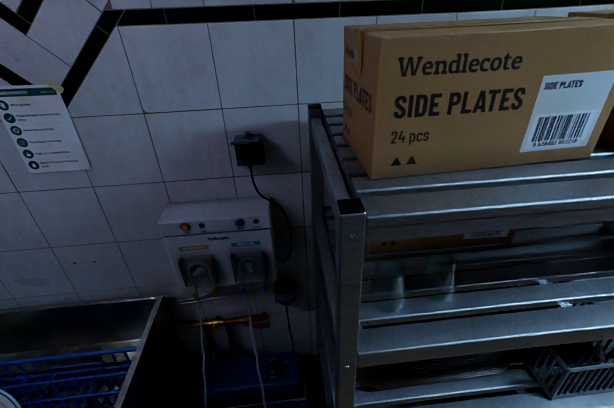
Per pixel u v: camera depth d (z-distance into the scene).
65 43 0.769
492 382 0.848
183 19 0.767
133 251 1.086
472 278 0.733
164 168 0.949
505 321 0.635
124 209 1.004
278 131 0.927
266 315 1.284
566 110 0.507
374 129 0.477
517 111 0.494
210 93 0.856
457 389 0.835
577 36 0.451
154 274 1.145
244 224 0.944
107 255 1.084
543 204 0.453
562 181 0.499
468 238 0.812
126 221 1.026
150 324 1.043
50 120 0.850
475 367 0.822
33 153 0.887
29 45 0.764
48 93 0.817
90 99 0.835
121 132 0.885
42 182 0.935
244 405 1.293
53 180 0.935
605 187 0.480
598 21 0.483
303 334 1.387
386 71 0.437
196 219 0.924
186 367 1.374
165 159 0.936
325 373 1.217
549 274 0.735
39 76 0.798
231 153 0.946
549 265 0.759
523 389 0.846
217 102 0.870
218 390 1.230
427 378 0.825
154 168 0.946
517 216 0.462
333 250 0.842
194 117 0.884
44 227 1.009
